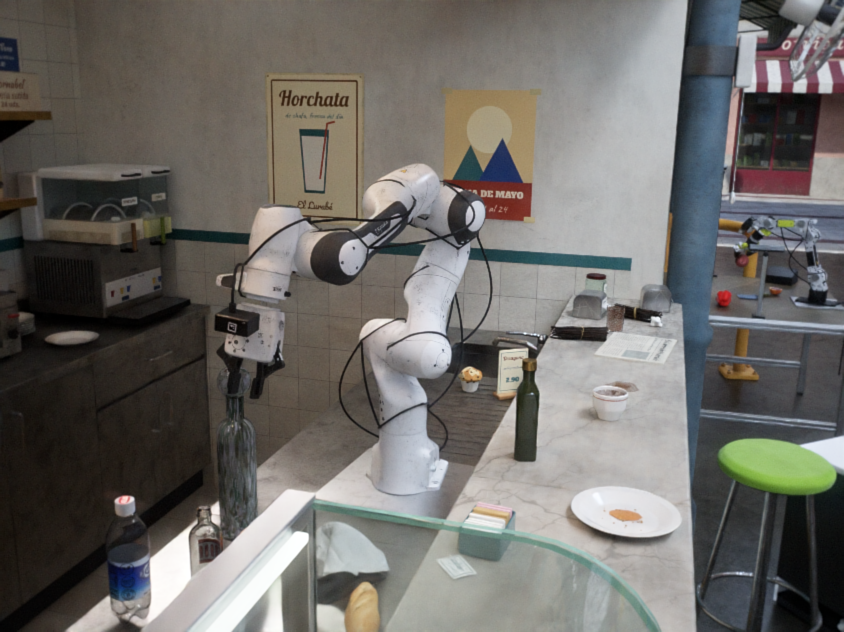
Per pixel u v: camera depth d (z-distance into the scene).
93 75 3.731
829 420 5.084
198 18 3.530
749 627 2.555
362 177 3.475
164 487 3.637
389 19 3.303
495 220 3.362
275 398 3.833
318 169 3.521
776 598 3.151
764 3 5.761
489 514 1.392
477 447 2.252
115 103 3.732
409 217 1.754
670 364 2.422
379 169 3.452
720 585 3.275
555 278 3.342
